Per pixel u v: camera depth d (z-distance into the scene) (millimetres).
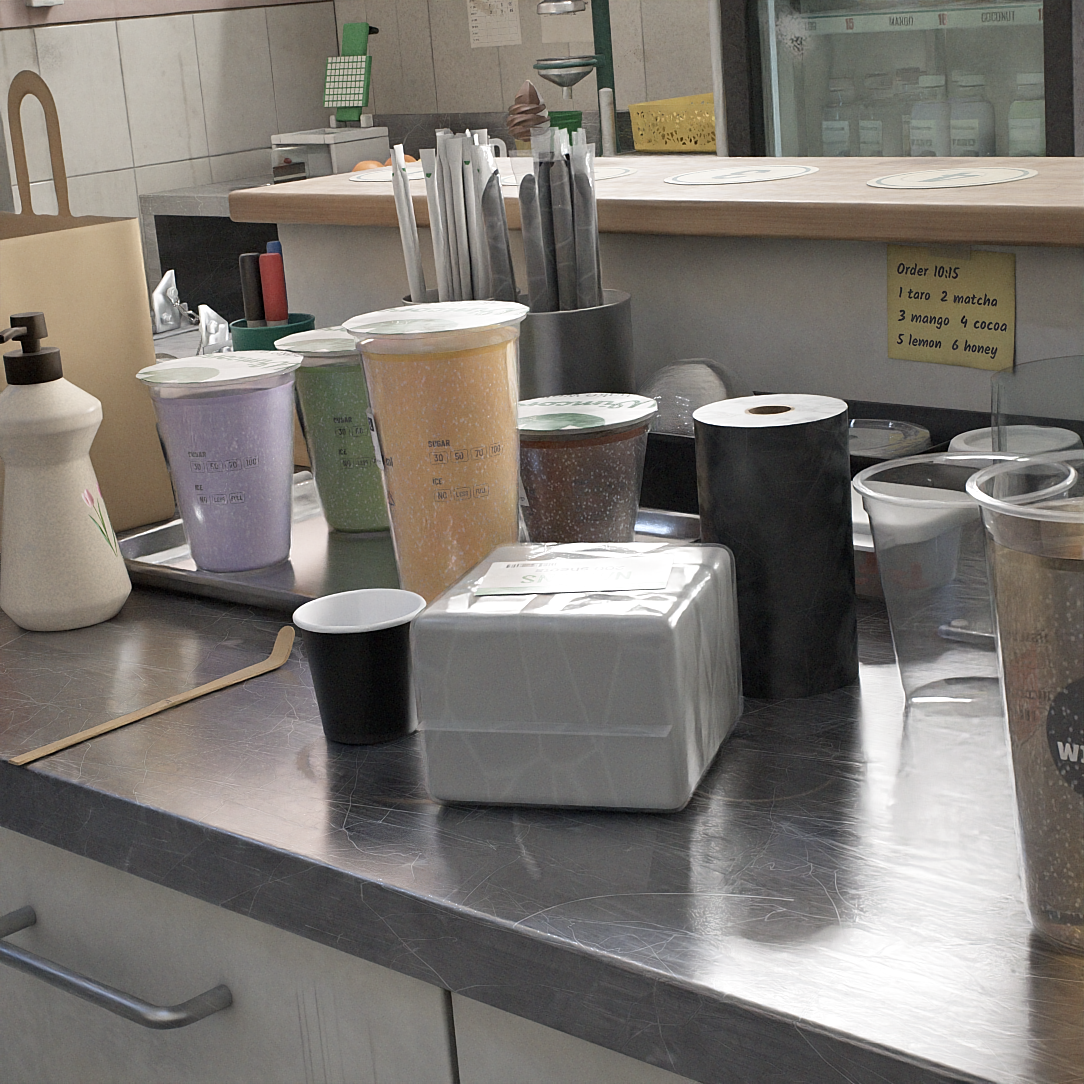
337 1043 909
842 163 1614
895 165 1570
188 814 933
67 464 1208
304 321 1701
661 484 1357
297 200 1728
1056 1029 692
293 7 4801
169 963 984
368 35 4834
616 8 4335
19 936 1072
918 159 1593
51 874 1036
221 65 4677
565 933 789
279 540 1301
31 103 4345
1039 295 1346
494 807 913
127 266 1415
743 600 1010
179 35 4588
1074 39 2960
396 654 989
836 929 774
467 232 1522
